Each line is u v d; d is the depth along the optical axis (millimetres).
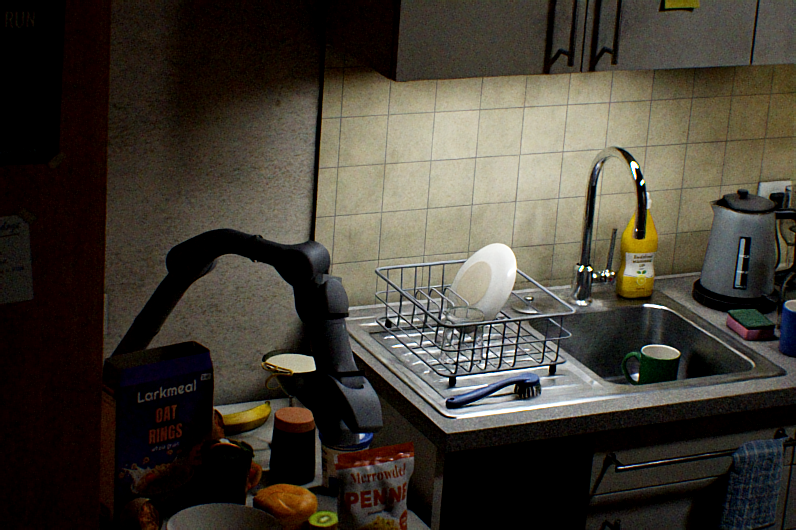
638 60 3842
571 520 3846
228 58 3823
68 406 3220
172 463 3533
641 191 3972
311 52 3893
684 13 3852
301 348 4097
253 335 4040
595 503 3798
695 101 4303
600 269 4230
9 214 3073
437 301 4184
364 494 3349
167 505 3555
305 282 3455
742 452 3835
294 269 3453
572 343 4188
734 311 4154
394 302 4144
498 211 4180
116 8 3696
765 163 4438
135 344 3664
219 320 3997
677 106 4287
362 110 3970
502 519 4099
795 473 3993
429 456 3631
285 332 4069
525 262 4250
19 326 3139
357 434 3462
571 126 4189
